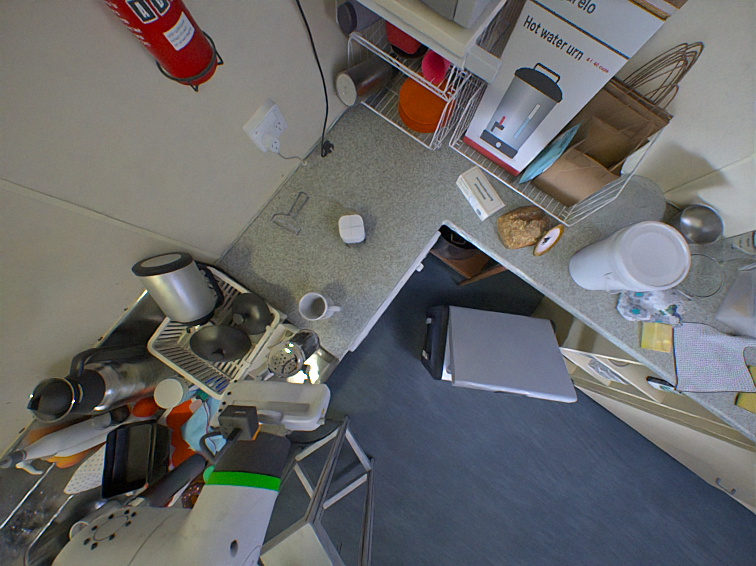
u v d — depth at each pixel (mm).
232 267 800
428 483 1561
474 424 1599
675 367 759
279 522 1539
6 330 452
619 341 773
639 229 617
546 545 1520
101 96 371
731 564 1506
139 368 642
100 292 552
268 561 760
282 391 418
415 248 805
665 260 608
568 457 1575
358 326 778
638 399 1152
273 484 321
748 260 797
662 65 543
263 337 684
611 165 719
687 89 592
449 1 343
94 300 552
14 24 282
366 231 812
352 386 1627
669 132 676
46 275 451
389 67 766
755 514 1535
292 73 610
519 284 1697
